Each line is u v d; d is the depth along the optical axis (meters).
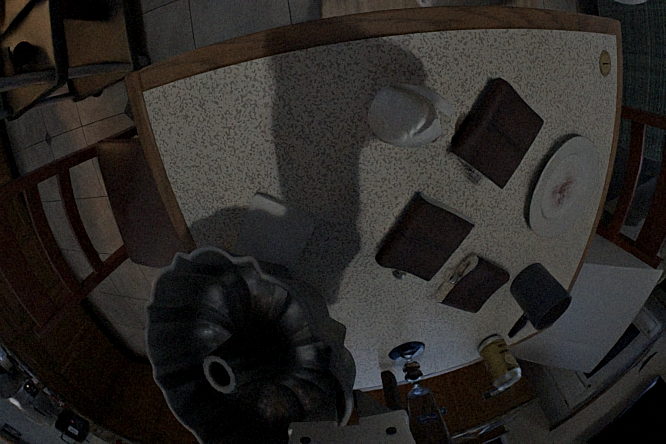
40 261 1.041
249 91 0.262
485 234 0.328
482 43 0.252
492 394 1.110
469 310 0.341
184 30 0.905
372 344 0.394
